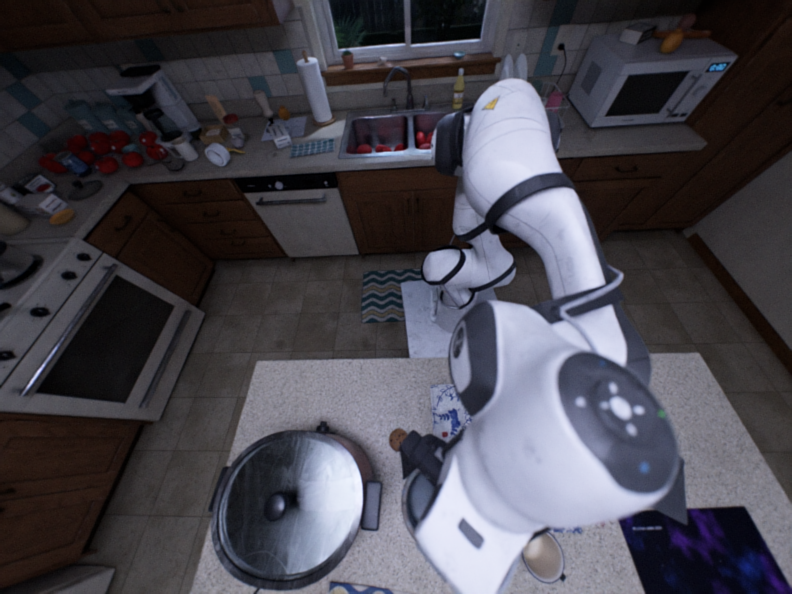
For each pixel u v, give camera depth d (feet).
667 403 2.253
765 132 4.467
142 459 4.936
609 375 0.478
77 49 4.614
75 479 3.940
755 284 5.459
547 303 0.738
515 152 0.899
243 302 6.655
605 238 6.317
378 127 5.369
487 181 0.963
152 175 4.648
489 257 2.047
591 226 0.924
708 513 1.869
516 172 0.900
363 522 1.614
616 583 1.724
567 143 4.324
